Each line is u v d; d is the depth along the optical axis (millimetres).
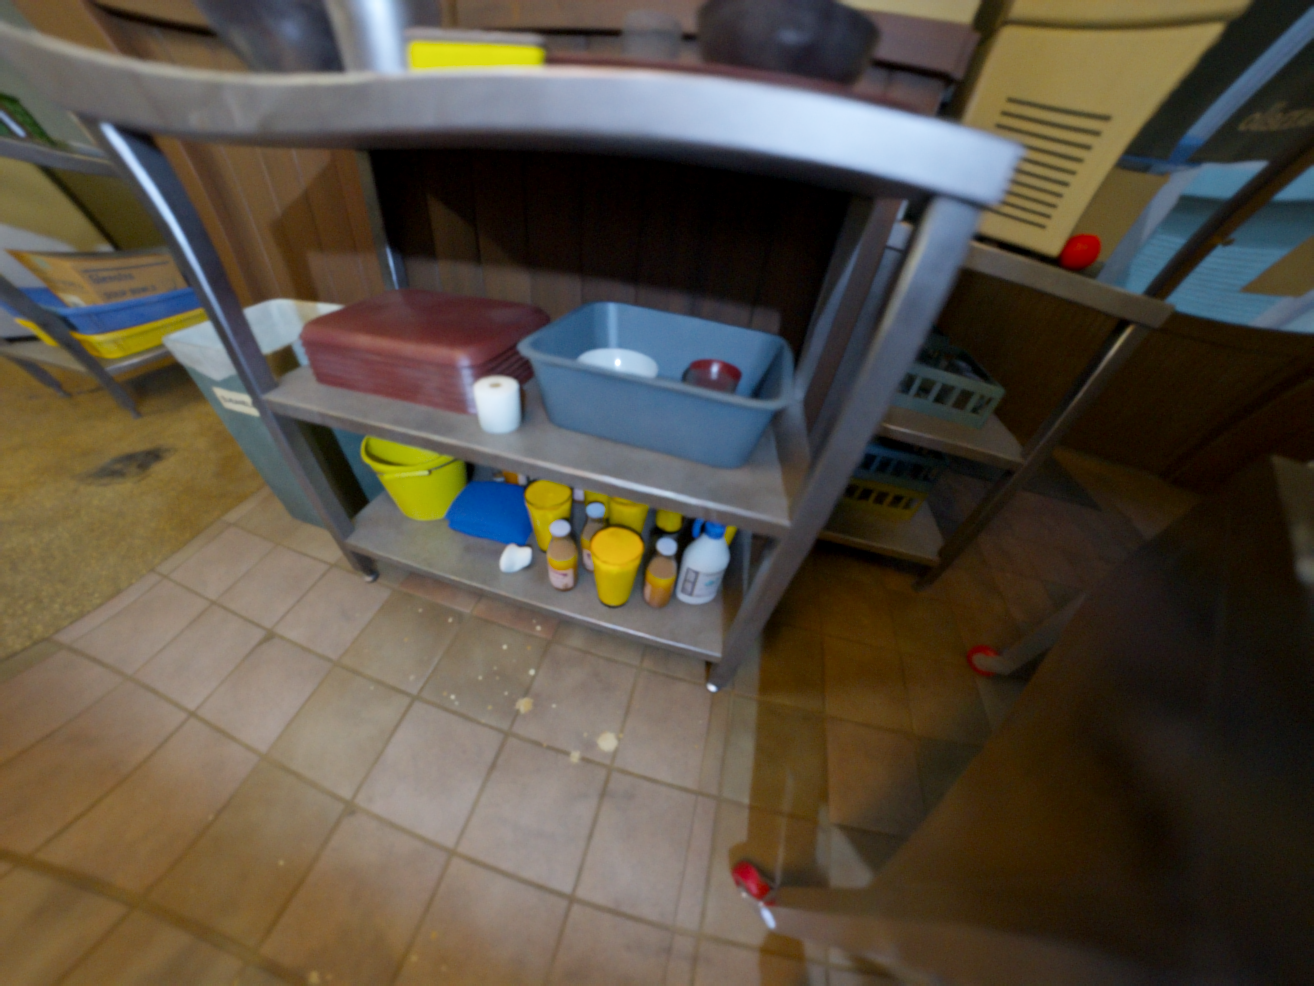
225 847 473
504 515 760
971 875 222
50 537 808
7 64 1508
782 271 595
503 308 620
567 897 509
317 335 510
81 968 395
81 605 697
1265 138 1144
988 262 527
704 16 275
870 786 661
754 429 447
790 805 631
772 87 207
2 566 740
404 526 802
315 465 649
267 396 525
